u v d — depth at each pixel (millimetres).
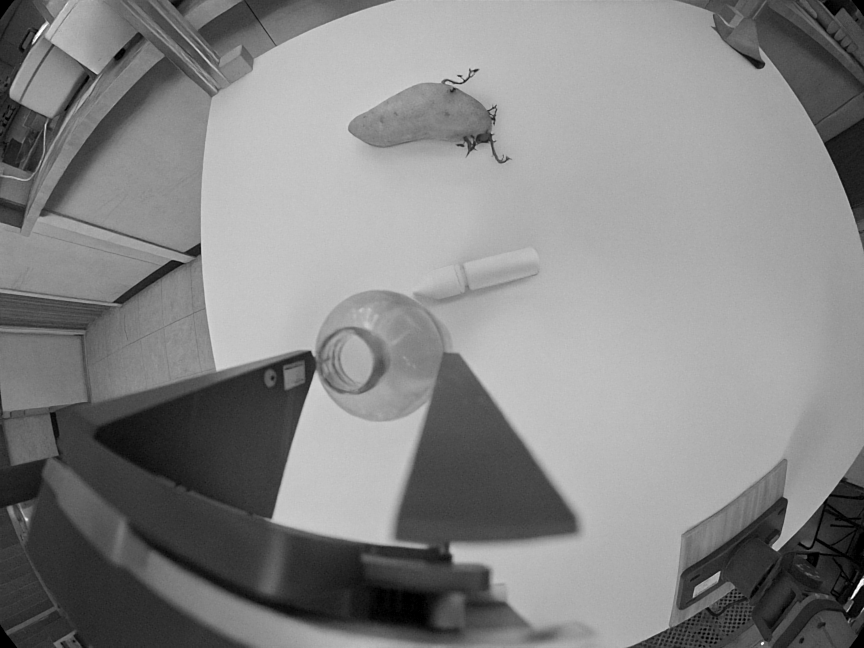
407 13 254
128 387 1246
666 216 209
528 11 236
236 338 247
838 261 163
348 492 227
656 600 181
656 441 200
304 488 232
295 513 232
